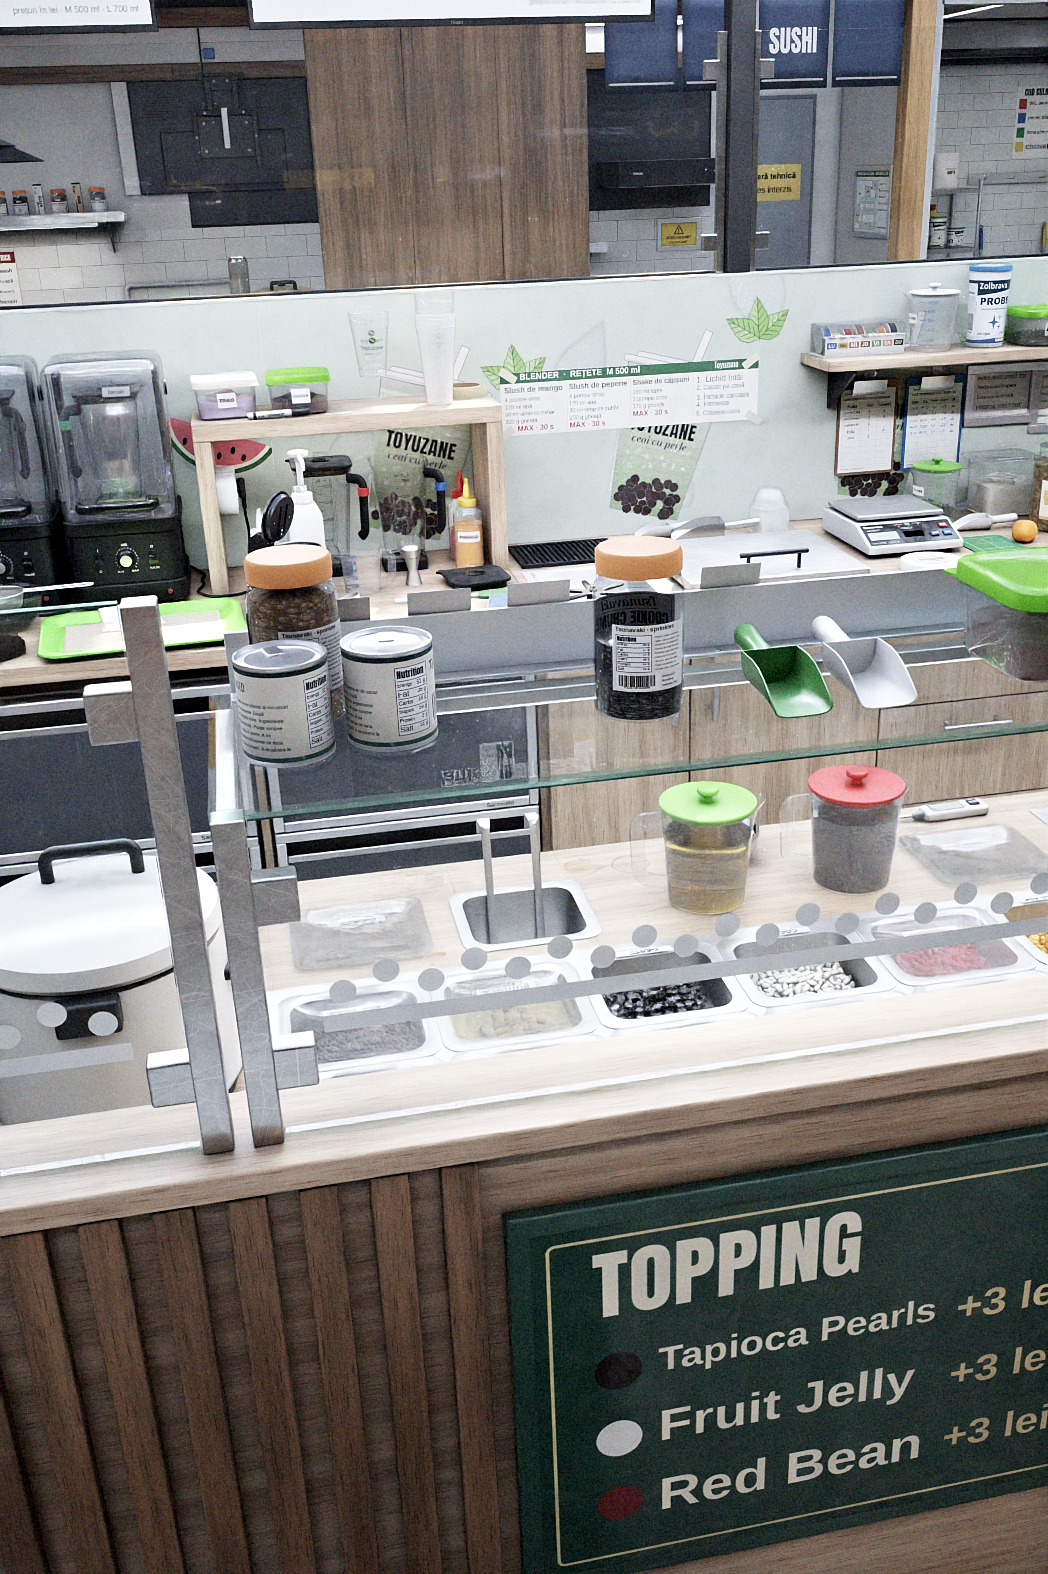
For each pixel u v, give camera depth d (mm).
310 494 3142
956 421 3762
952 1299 1366
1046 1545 1565
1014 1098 1305
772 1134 1264
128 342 3292
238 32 6750
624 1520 1393
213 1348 1209
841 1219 1298
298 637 1173
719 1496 1406
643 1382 1327
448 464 3548
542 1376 1298
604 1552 1404
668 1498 1393
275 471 3470
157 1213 1147
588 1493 1368
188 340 3317
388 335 3401
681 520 3725
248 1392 1258
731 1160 1267
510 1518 1383
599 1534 1393
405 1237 1205
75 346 3273
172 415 3373
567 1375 1304
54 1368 1184
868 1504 1455
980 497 3739
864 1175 1283
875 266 3573
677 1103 1210
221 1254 1195
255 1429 1276
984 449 3818
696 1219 1263
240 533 3511
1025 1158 1314
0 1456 1208
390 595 3254
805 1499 1433
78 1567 1273
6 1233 1122
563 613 1305
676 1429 1359
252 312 3321
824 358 3504
